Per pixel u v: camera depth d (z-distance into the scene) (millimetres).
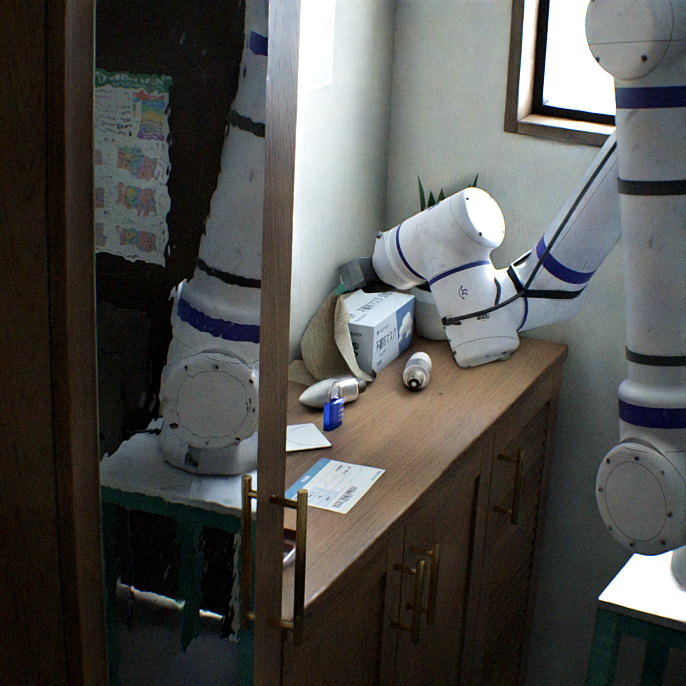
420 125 2618
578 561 2753
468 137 2584
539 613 2827
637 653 2758
